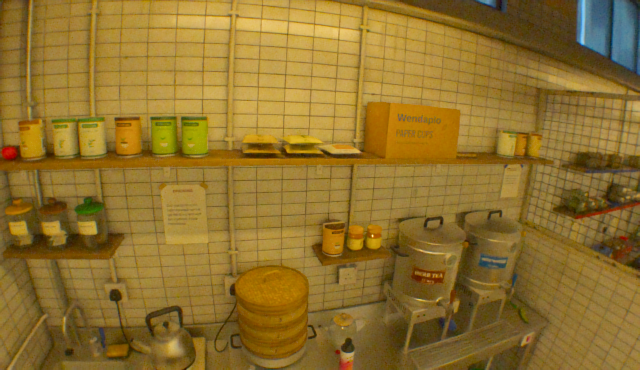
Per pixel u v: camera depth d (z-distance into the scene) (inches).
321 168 49.30
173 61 38.75
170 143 36.73
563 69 63.05
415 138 44.81
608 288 45.23
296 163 39.65
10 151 29.46
